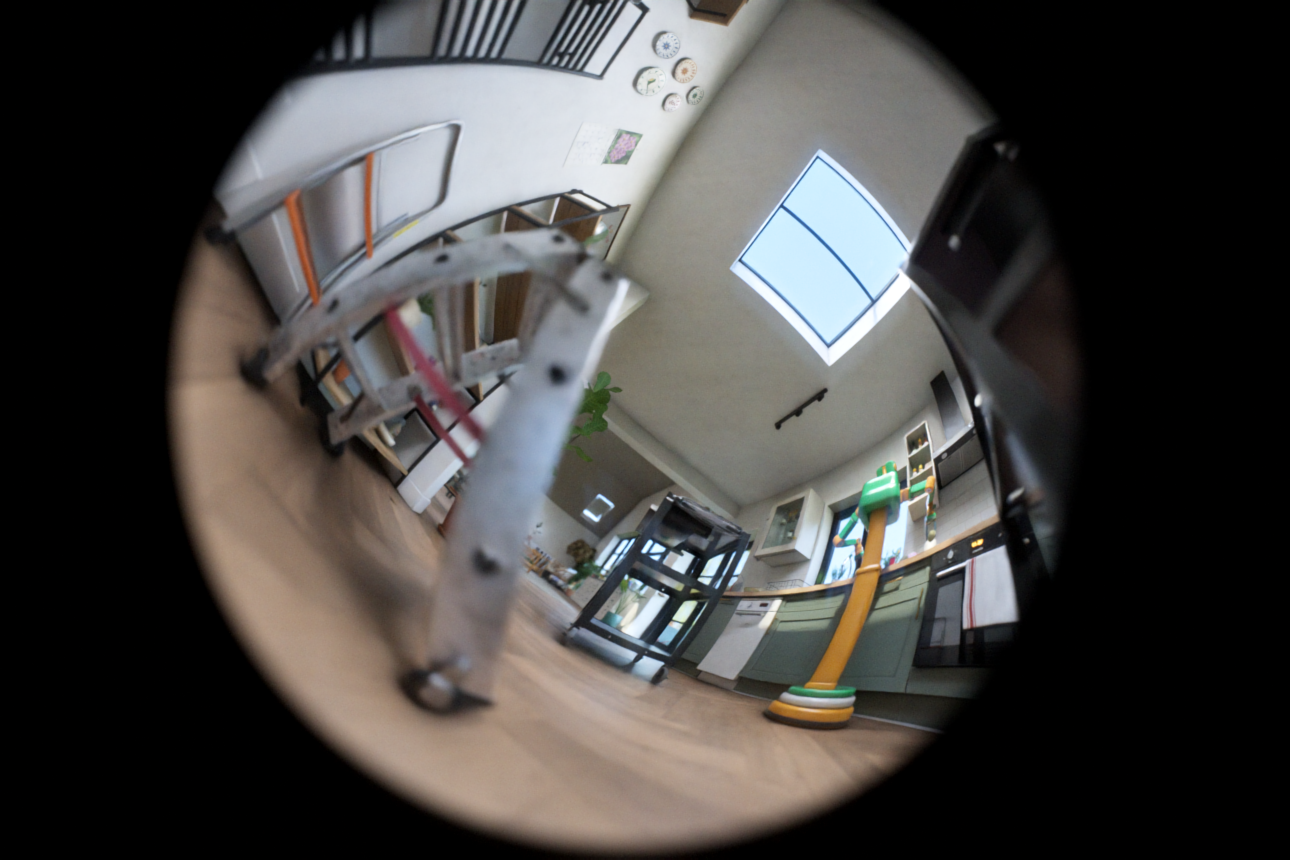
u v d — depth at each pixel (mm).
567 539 9490
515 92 389
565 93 535
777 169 1291
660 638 4021
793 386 2408
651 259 2441
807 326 2243
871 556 692
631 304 2481
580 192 1250
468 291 899
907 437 1359
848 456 2388
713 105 1083
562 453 9831
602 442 8600
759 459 3213
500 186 842
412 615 247
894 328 1415
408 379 613
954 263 172
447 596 192
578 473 9822
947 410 928
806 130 848
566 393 376
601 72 430
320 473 271
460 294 431
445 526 1327
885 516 784
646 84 669
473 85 238
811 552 1972
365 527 372
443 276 366
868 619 525
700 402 3207
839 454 2457
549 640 829
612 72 499
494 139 573
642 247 2403
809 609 1027
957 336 130
